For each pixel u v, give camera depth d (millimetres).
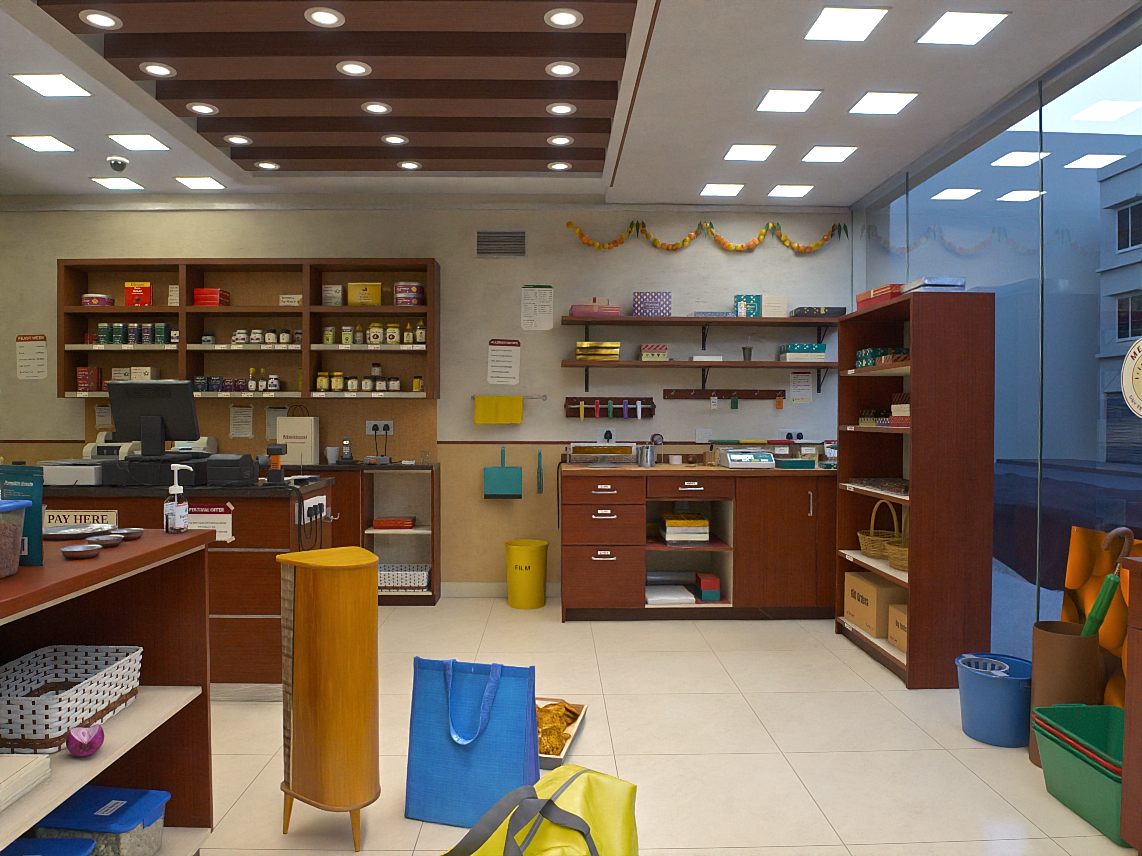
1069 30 2717
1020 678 2714
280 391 4814
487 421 5024
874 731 2917
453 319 5096
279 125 3623
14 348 5040
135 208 5019
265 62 2897
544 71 2991
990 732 2772
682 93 3334
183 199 5049
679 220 5116
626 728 2961
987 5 2566
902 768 2602
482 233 5090
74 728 1593
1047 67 3005
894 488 3637
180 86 3227
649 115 3584
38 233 5033
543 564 4842
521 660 3793
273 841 2141
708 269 5125
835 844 2135
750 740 2846
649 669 3660
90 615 2013
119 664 1811
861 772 2577
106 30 2626
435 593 4890
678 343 5128
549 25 2631
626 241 5111
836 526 4256
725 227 5123
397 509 5097
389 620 4525
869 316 4004
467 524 5117
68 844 1683
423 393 4830
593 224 5105
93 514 3176
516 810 1575
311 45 2851
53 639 2012
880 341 4223
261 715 3061
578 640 4137
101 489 3156
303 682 2095
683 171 4411
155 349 4794
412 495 5098
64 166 4456
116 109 3629
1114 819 2089
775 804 2366
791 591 4491
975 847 2105
